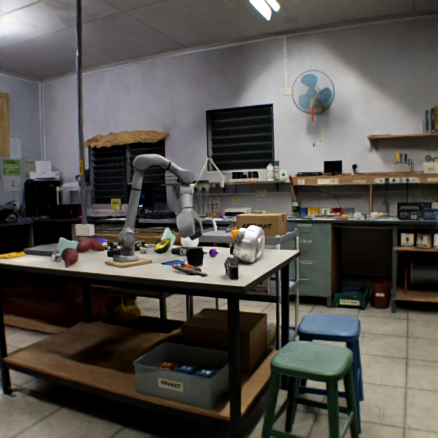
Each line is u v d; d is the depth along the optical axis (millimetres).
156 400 1681
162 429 1820
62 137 5630
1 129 5102
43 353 2176
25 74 5388
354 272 4114
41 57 4729
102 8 3497
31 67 5094
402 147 3823
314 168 4202
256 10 3671
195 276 1597
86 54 4737
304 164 4243
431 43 3624
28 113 5544
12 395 2109
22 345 2847
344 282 4164
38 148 5727
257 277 1551
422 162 3758
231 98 4523
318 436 1725
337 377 1382
